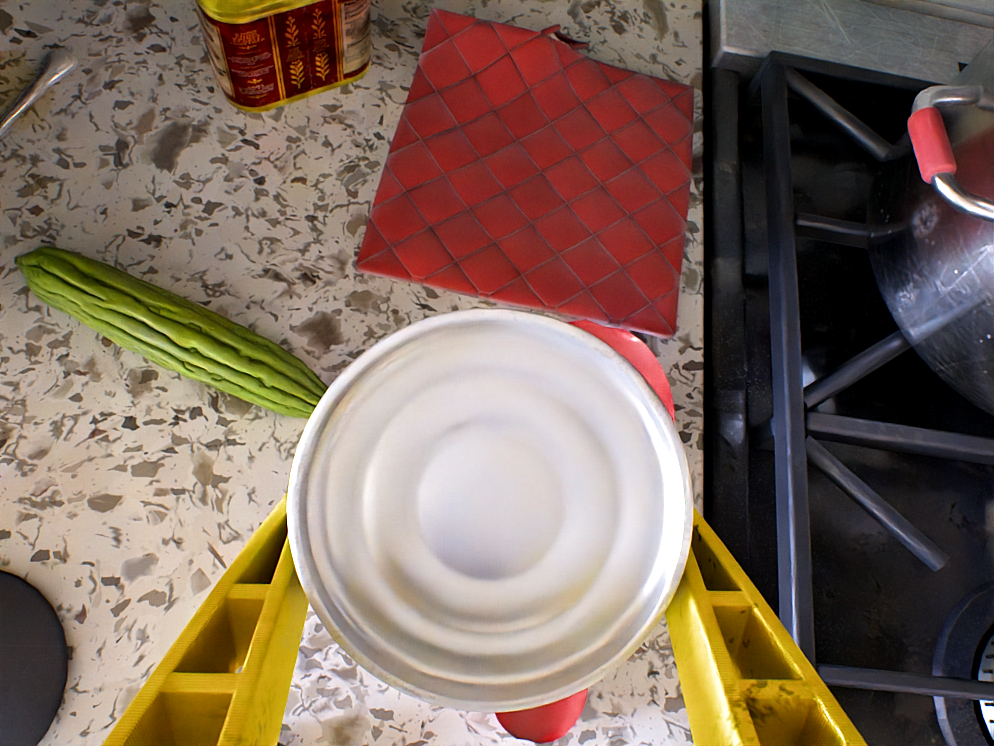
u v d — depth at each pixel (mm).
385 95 505
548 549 108
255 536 113
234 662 107
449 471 107
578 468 108
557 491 108
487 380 108
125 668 365
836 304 508
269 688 95
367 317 447
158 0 509
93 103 474
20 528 381
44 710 345
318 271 453
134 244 444
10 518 382
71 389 409
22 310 421
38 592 364
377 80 508
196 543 390
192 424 411
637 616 107
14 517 382
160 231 449
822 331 499
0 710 342
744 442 446
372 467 107
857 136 509
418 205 467
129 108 476
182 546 388
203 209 458
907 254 426
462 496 107
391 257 451
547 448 108
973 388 425
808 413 425
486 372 108
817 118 564
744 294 483
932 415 487
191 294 437
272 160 476
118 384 413
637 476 108
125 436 404
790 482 409
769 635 100
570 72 514
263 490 404
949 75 552
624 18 558
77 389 410
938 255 405
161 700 89
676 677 398
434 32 501
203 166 468
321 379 430
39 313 422
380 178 469
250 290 443
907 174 431
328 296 448
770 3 553
